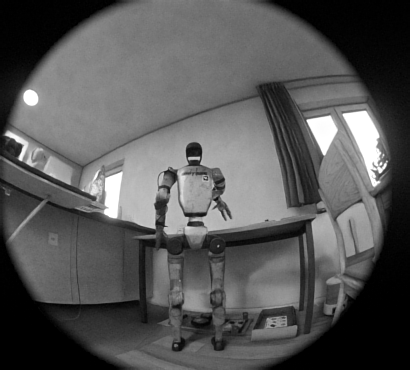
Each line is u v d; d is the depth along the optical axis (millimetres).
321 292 1026
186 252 1786
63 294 872
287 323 738
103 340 618
